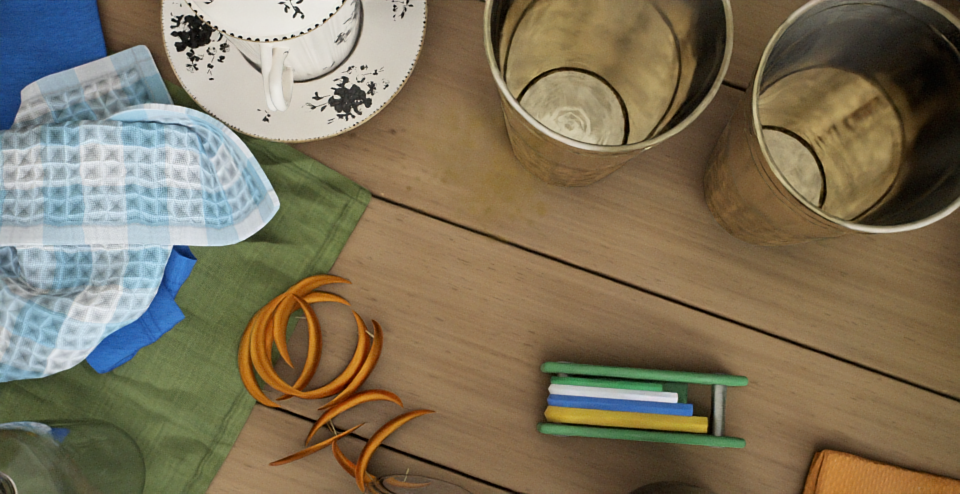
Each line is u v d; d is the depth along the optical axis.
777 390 0.560
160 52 0.577
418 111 0.576
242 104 0.547
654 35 0.496
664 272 0.567
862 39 0.464
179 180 0.539
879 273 0.569
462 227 0.577
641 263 0.567
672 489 0.507
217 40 0.555
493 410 0.556
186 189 0.541
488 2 0.419
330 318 0.560
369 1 0.560
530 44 0.523
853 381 0.561
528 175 0.572
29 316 0.513
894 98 0.485
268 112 0.547
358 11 0.529
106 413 0.550
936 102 0.458
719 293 0.566
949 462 0.557
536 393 0.557
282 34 0.466
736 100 0.580
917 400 0.561
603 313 0.563
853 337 0.564
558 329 0.562
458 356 0.559
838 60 0.487
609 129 0.571
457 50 0.581
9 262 0.533
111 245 0.524
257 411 0.553
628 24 0.508
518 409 0.556
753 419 0.558
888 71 0.475
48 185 0.522
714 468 0.554
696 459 0.554
